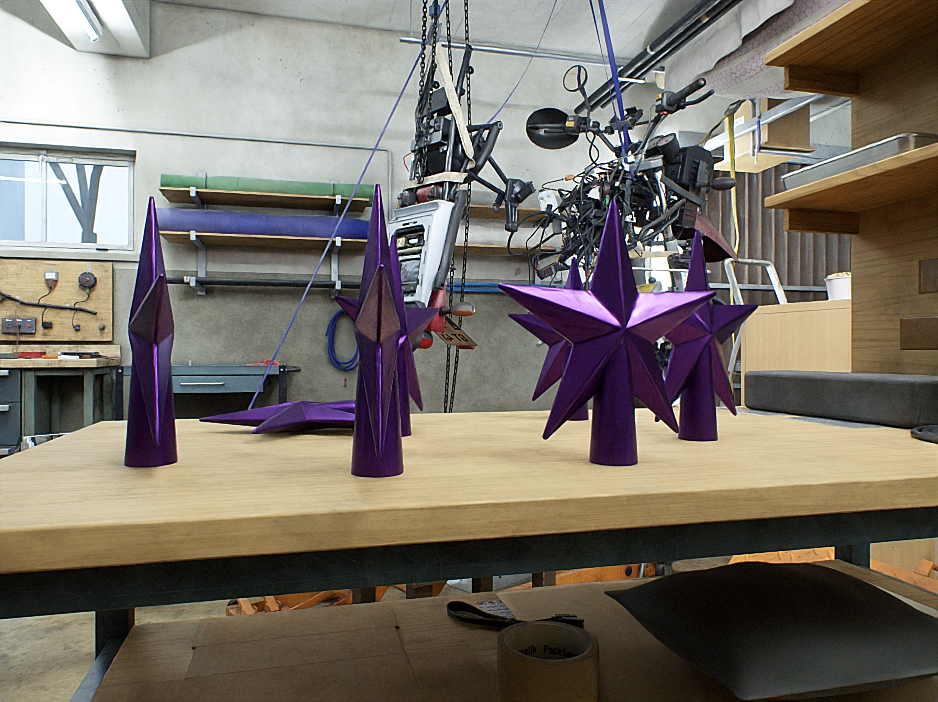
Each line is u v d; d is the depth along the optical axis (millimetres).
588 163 4428
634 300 507
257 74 3904
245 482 428
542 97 4347
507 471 468
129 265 3733
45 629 2199
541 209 3972
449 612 797
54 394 3554
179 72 3798
